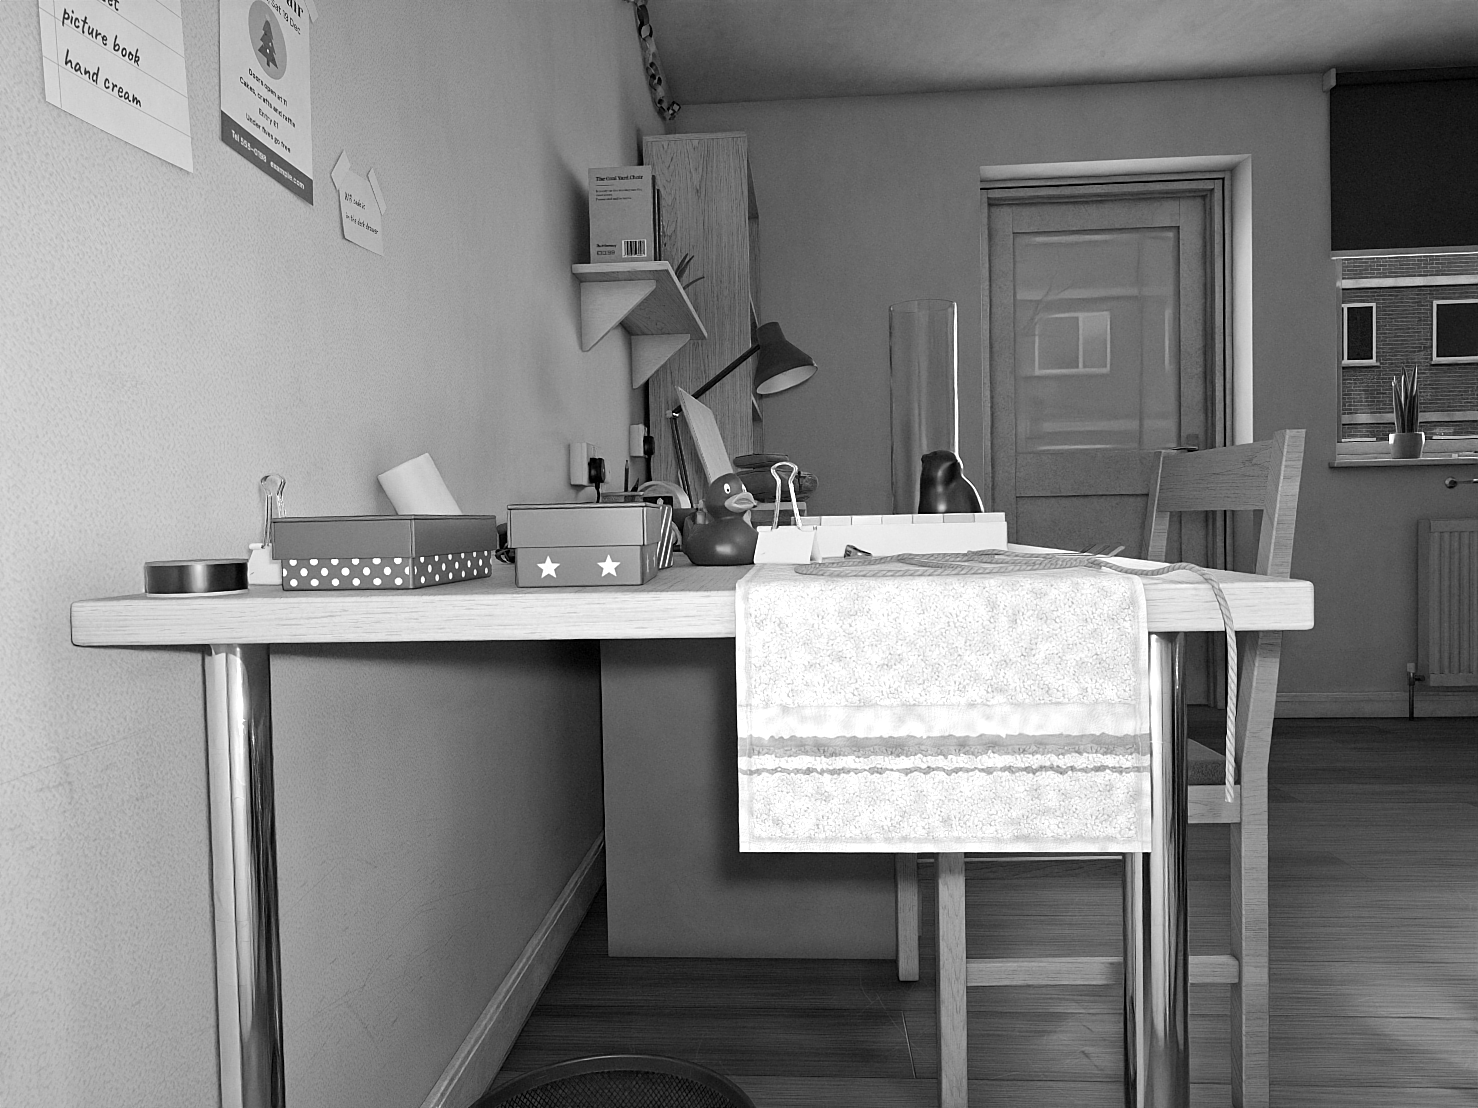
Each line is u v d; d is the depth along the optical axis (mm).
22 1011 596
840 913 1767
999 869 1677
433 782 1249
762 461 2548
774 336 2061
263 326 876
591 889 2057
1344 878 2102
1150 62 3522
